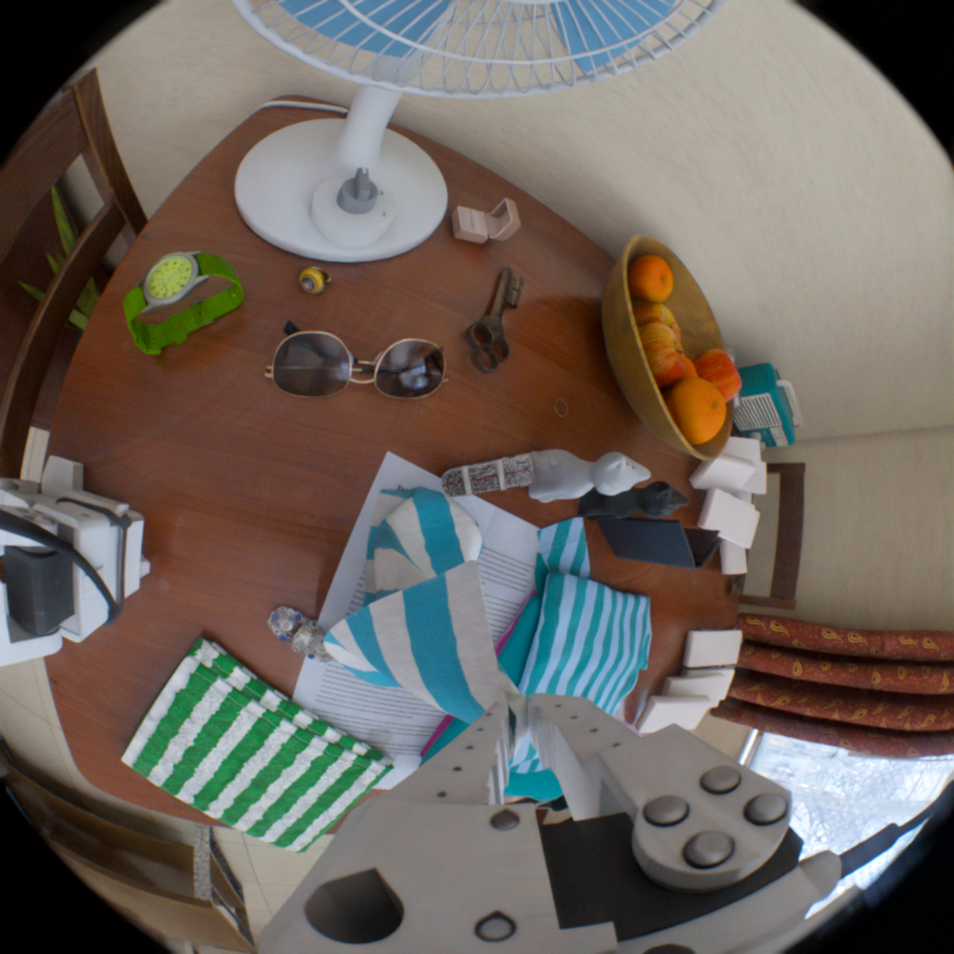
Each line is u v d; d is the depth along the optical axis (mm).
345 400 234
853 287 260
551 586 293
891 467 509
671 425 291
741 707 665
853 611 539
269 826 146
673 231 359
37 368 111
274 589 201
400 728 236
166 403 165
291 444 213
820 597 659
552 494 294
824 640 516
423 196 247
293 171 179
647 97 177
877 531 529
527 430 318
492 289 307
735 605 647
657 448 440
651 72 142
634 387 306
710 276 413
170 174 260
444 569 219
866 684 345
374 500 242
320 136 184
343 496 231
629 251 309
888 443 524
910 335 232
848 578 588
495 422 300
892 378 355
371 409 244
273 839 143
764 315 437
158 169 236
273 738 170
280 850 612
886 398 420
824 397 565
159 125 150
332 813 178
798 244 265
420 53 100
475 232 283
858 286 250
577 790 50
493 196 317
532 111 237
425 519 234
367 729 222
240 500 193
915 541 391
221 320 185
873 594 492
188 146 220
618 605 347
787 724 504
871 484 574
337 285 231
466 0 93
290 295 212
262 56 120
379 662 141
